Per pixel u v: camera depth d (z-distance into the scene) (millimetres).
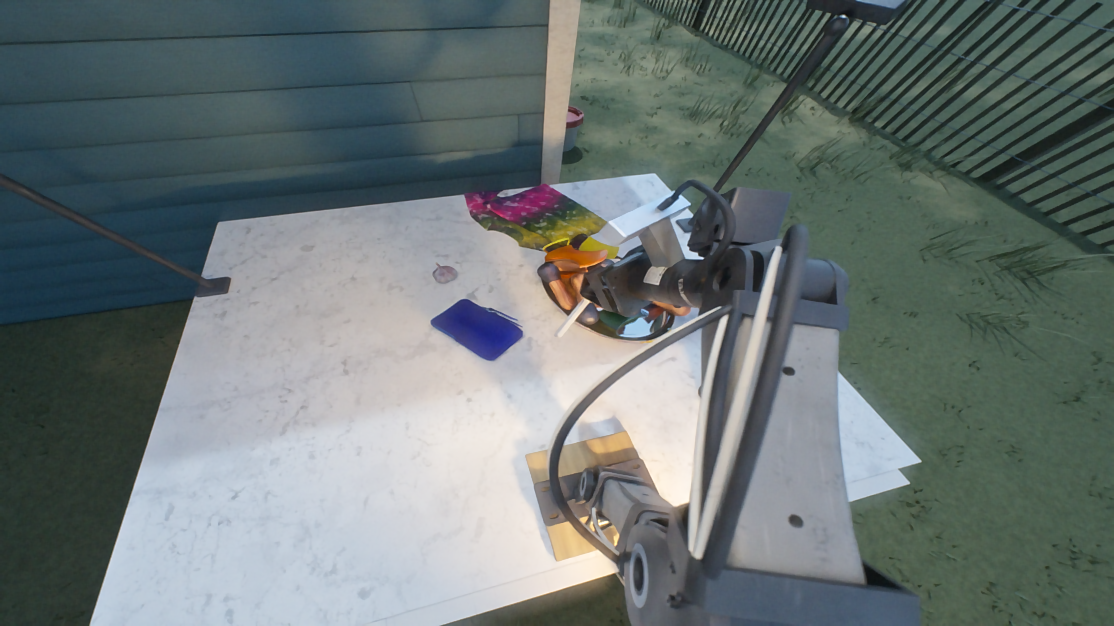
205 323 716
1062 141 1859
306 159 1040
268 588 468
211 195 1090
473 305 727
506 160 1205
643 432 608
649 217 298
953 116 2225
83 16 661
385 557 492
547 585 481
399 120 985
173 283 1453
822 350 182
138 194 1036
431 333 717
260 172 1054
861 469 581
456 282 802
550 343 711
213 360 667
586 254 744
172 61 755
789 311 109
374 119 967
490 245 879
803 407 173
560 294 727
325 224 908
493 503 536
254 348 685
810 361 181
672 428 613
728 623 129
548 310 761
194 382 639
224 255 832
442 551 498
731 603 126
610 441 585
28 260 1183
